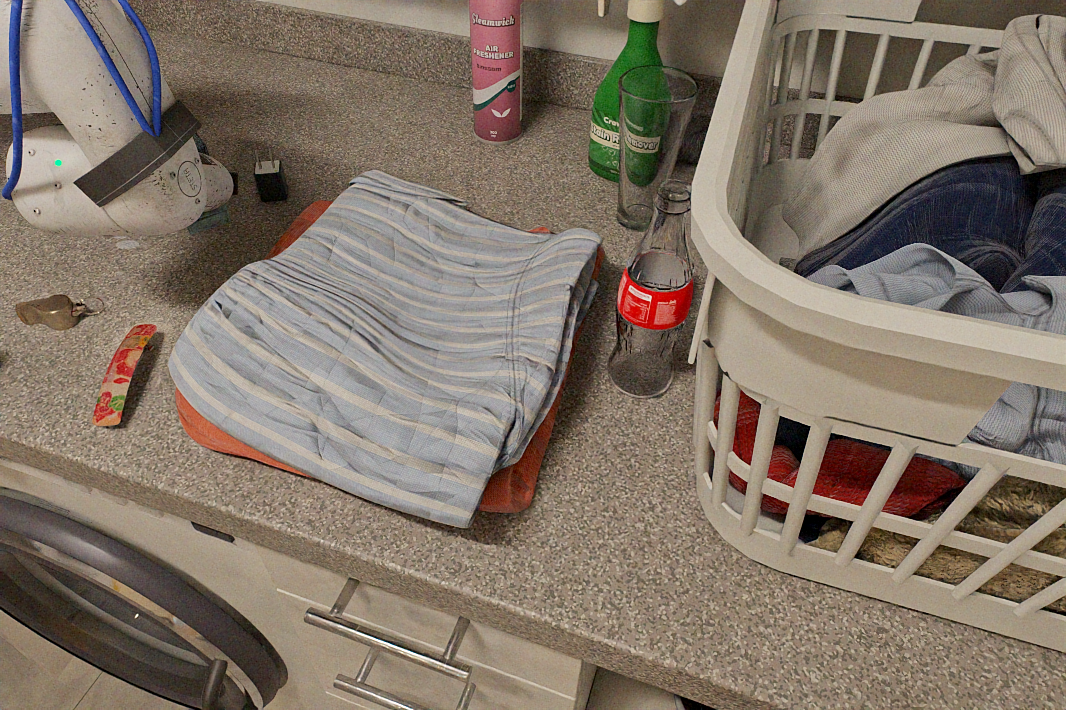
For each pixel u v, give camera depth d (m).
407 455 0.443
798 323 0.282
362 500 0.503
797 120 0.707
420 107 0.889
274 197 0.744
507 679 0.629
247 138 0.833
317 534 0.485
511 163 0.804
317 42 0.952
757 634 0.441
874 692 0.419
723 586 0.462
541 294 0.556
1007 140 0.461
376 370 0.474
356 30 0.921
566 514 0.497
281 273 0.526
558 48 0.862
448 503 0.431
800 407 0.334
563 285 0.547
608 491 0.510
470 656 0.622
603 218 0.734
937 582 0.417
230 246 0.696
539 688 0.618
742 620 0.447
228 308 0.474
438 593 0.470
